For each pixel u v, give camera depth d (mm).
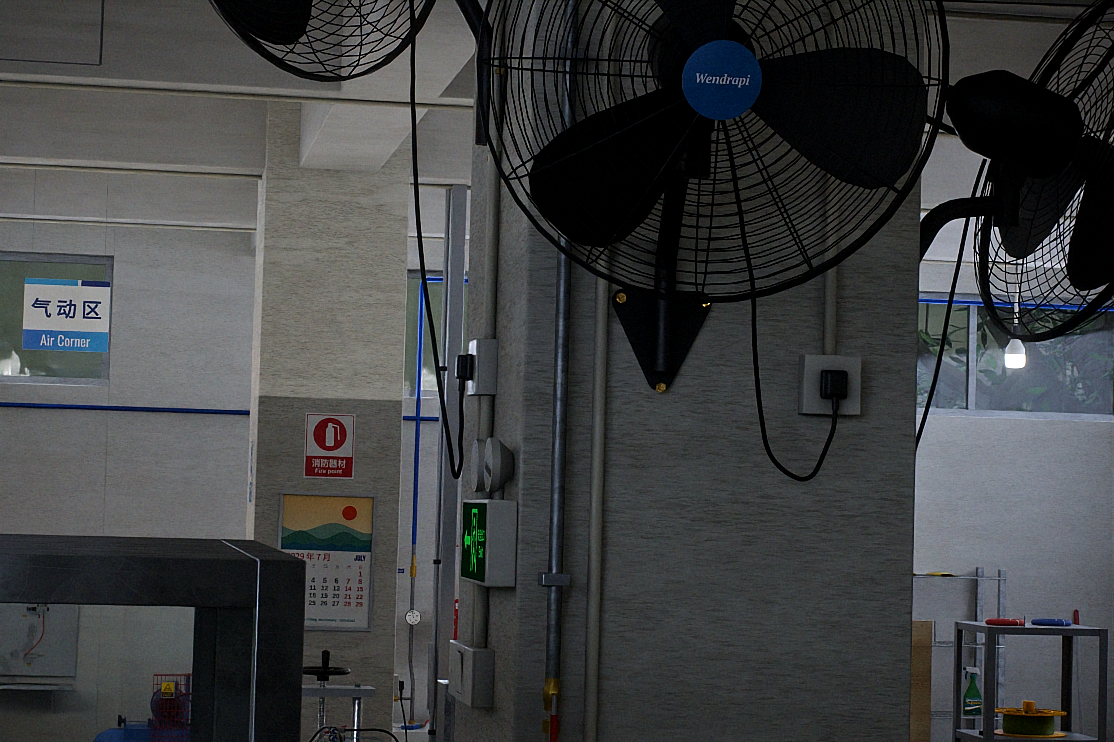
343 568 9893
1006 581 14422
